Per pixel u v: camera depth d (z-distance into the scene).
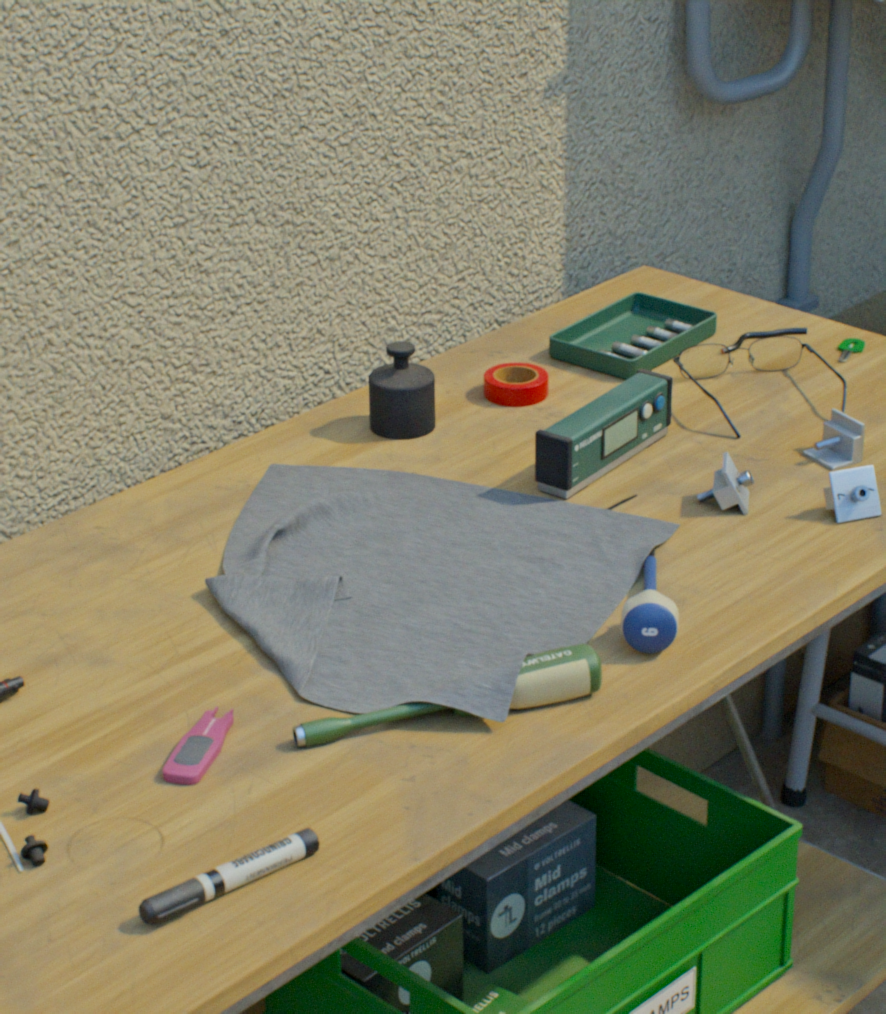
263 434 2.039
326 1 2.001
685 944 2.017
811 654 2.709
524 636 1.709
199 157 1.947
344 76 2.046
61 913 1.416
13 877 1.450
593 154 2.346
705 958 2.044
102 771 1.557
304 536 1.857
